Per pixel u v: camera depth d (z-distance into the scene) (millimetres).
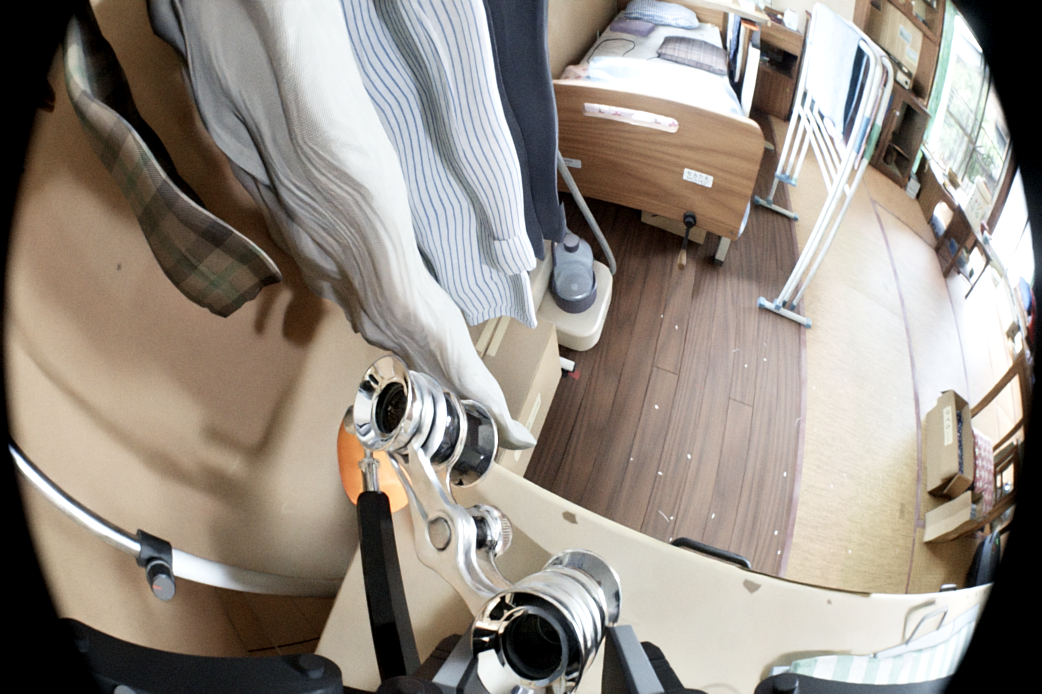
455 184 302
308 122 123
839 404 801
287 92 110
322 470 727
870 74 304
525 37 262
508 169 263
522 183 381
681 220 1057
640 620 161
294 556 650
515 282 405
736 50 1333
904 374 706
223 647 260
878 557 486
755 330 1027
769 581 145
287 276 548
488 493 220
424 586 195
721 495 822
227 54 95
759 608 139
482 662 55
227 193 382
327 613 574
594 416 1034
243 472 500
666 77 912
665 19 1592
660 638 151
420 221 329
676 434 945
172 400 335
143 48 126
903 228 988
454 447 108
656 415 988
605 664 66
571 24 1420
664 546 180
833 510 658
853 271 1000
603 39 1586
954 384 499
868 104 376
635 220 1377
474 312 439
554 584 65
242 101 124
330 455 748
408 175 291
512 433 412
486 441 124
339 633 182
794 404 866
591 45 1760
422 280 239
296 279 571
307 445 671
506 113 313
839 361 866
